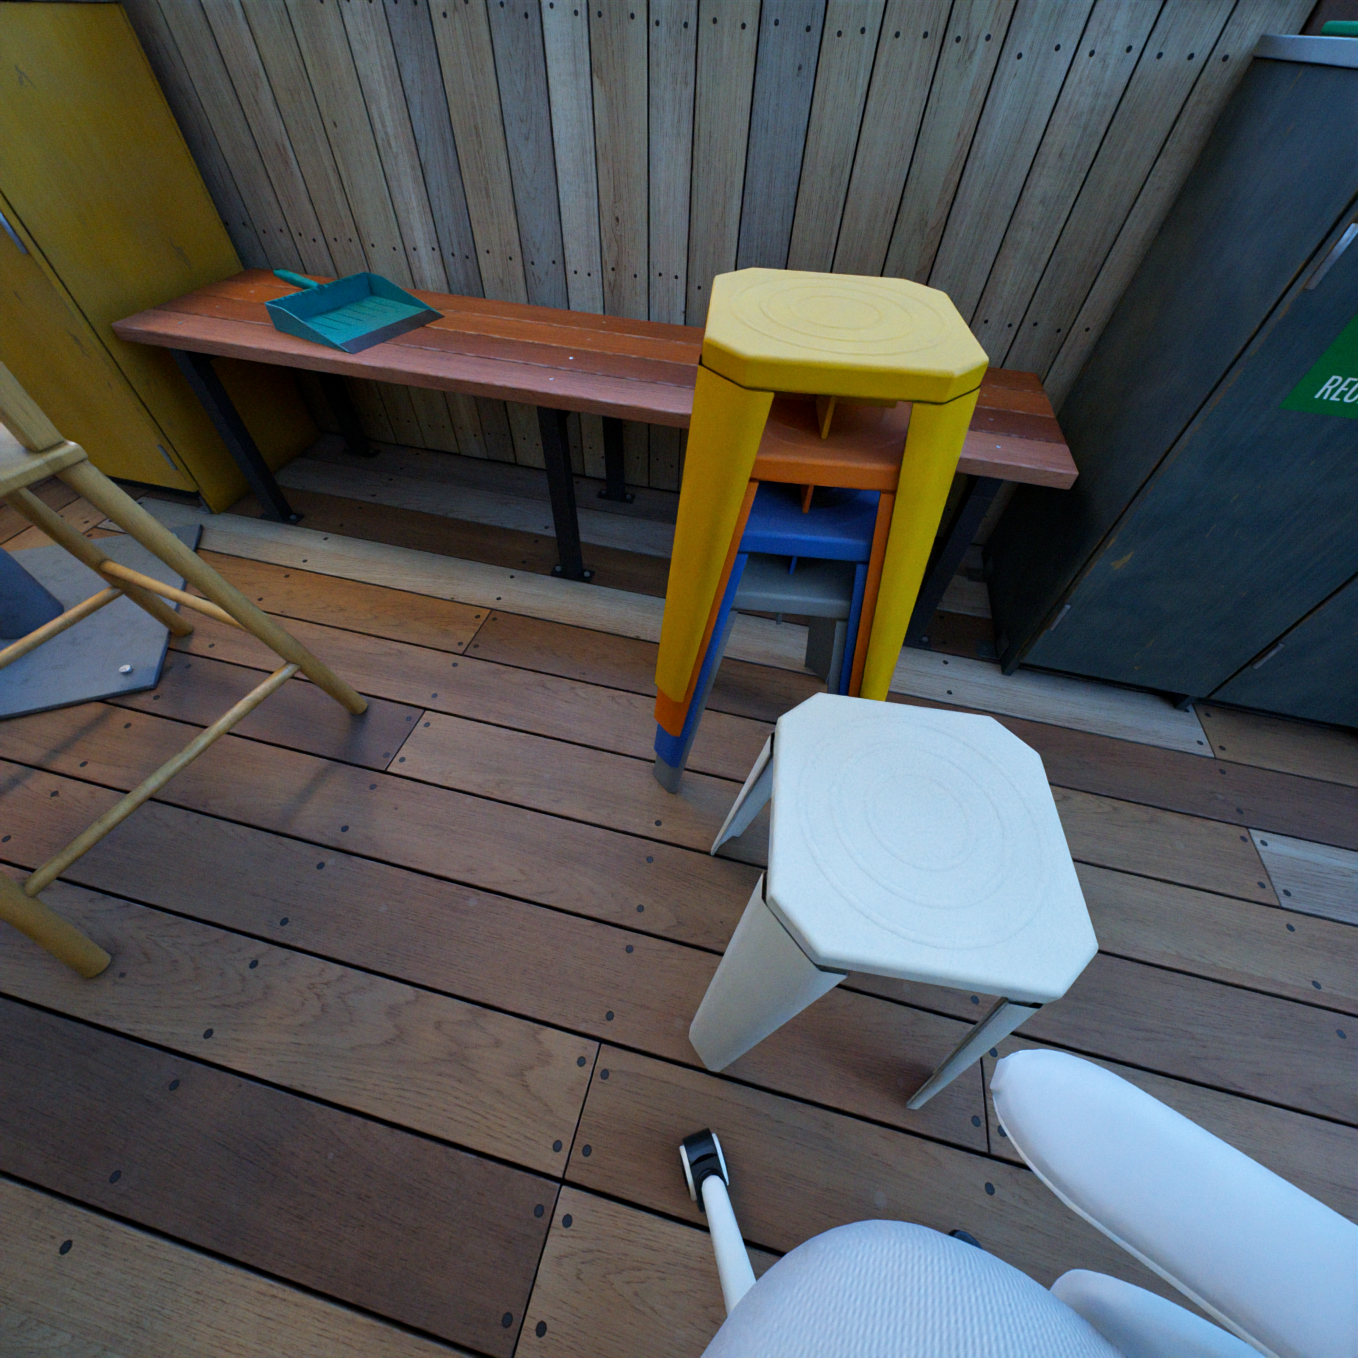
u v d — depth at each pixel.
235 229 1.364
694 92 1.008
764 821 0.978
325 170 1.228
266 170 1.258
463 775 1.012
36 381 1.252
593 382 1.048
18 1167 0.659
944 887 0.466
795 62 0.948
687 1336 0.597
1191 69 0.857
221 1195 0.651
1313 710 1.074
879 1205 0.669
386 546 1.414
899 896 0.459
